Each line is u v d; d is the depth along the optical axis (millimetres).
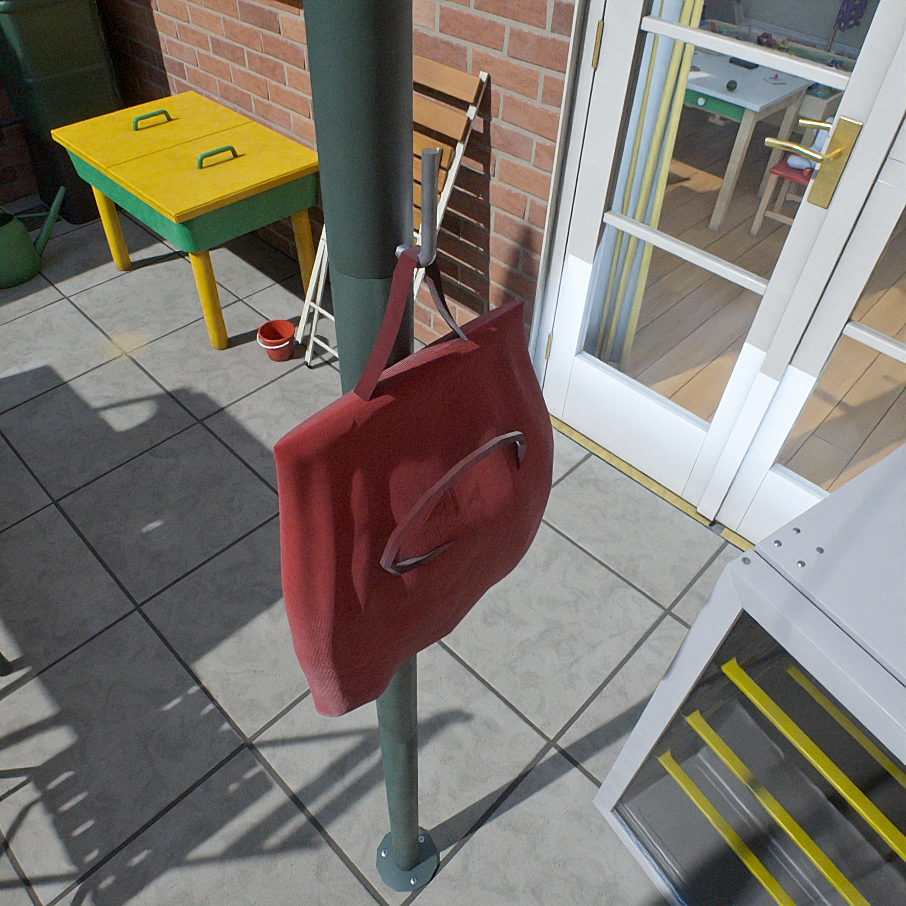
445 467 450
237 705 1518
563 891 1292
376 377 383
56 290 2565
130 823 1341
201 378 2252
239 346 2371
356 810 1380
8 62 2507
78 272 2650
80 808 1354
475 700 1548
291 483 374
